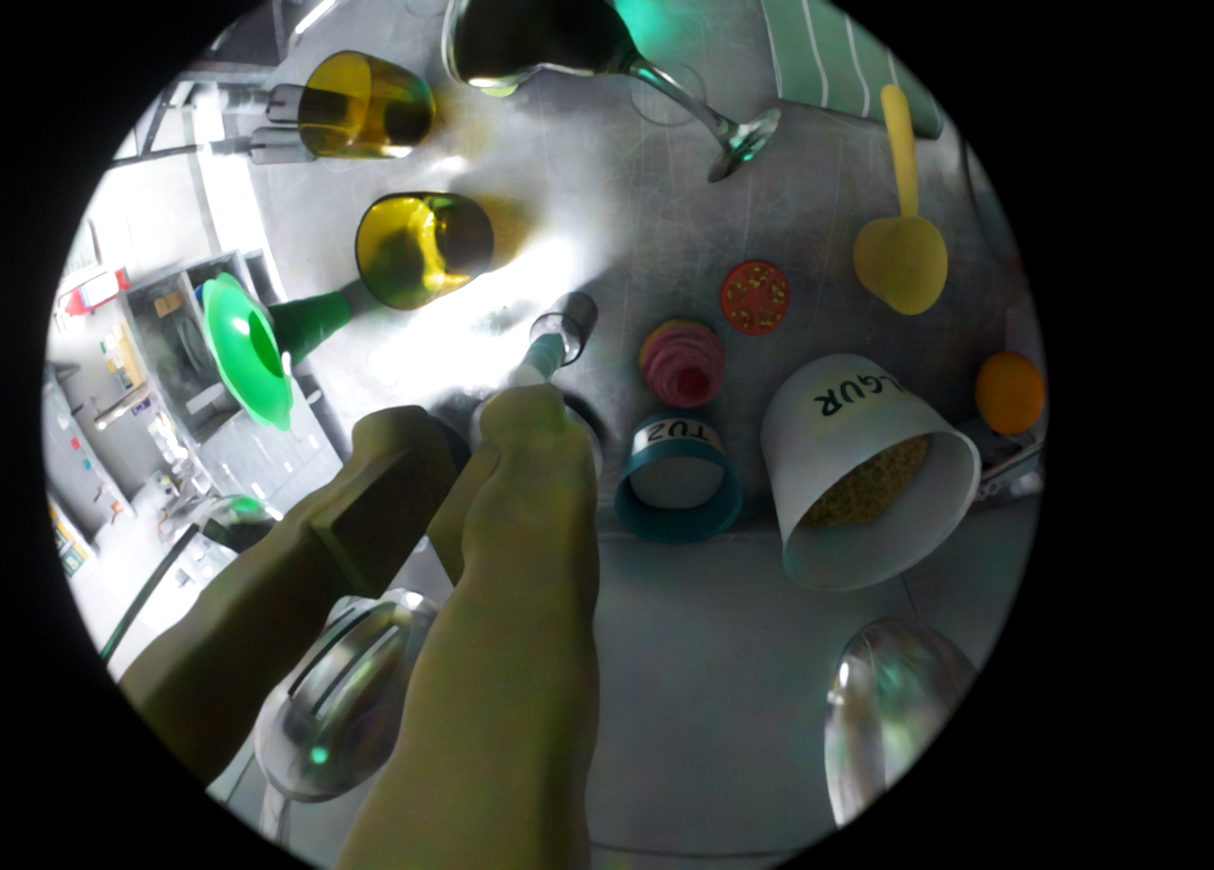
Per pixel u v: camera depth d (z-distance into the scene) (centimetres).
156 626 85.2
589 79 15.4
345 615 9.4
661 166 17.9
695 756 14.4
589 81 15.4
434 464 7.1
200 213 118.2
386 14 13.1
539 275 24.8
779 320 20.4
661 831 10.3
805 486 16.2
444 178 21.9
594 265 23.2
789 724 13.7
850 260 16.5
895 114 7.2
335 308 29.1
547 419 5.6
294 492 154.1
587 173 19.5
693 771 13.5
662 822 10.8
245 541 14.0
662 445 23.6
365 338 33.1
